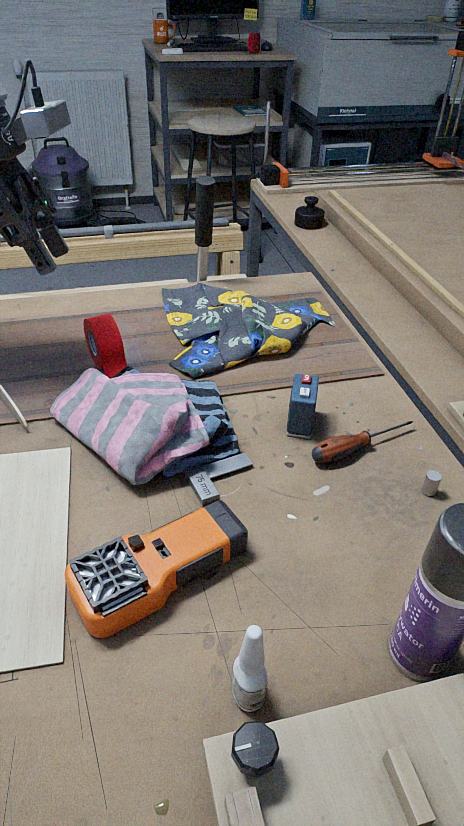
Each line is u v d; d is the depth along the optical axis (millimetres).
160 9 2955
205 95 3309
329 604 510
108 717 431
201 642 479
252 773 346
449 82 1458
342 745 380
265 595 515
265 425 697
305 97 2892
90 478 621
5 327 850
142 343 825
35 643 471
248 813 335
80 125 3153
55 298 929
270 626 492
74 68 3068
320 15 3187
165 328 859
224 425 636
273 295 948
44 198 674
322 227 1302
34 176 684
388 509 598
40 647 469
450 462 655
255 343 792
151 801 389
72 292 1008
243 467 633
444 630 407
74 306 910
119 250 1341
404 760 358
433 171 1550
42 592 508
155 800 389
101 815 382
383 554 553
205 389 724
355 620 498
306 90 2867
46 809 383
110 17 2962
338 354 816
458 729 389
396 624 460
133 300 930
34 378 753
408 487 623
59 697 441
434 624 408
